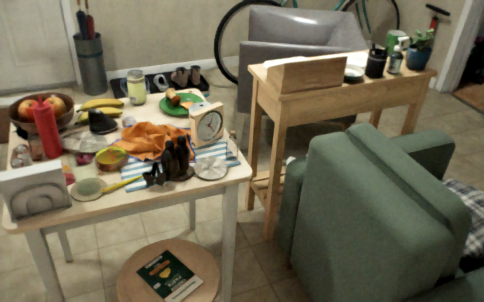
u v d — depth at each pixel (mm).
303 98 1610
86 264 1871
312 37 2661
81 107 1480
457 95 3402
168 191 1184
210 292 1247
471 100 3340
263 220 2144
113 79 3295
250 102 2377
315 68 1554
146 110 1543
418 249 1014
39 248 1157
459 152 2730
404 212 1099
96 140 1334
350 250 1261
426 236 1034
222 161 1298
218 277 1291
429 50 1791
